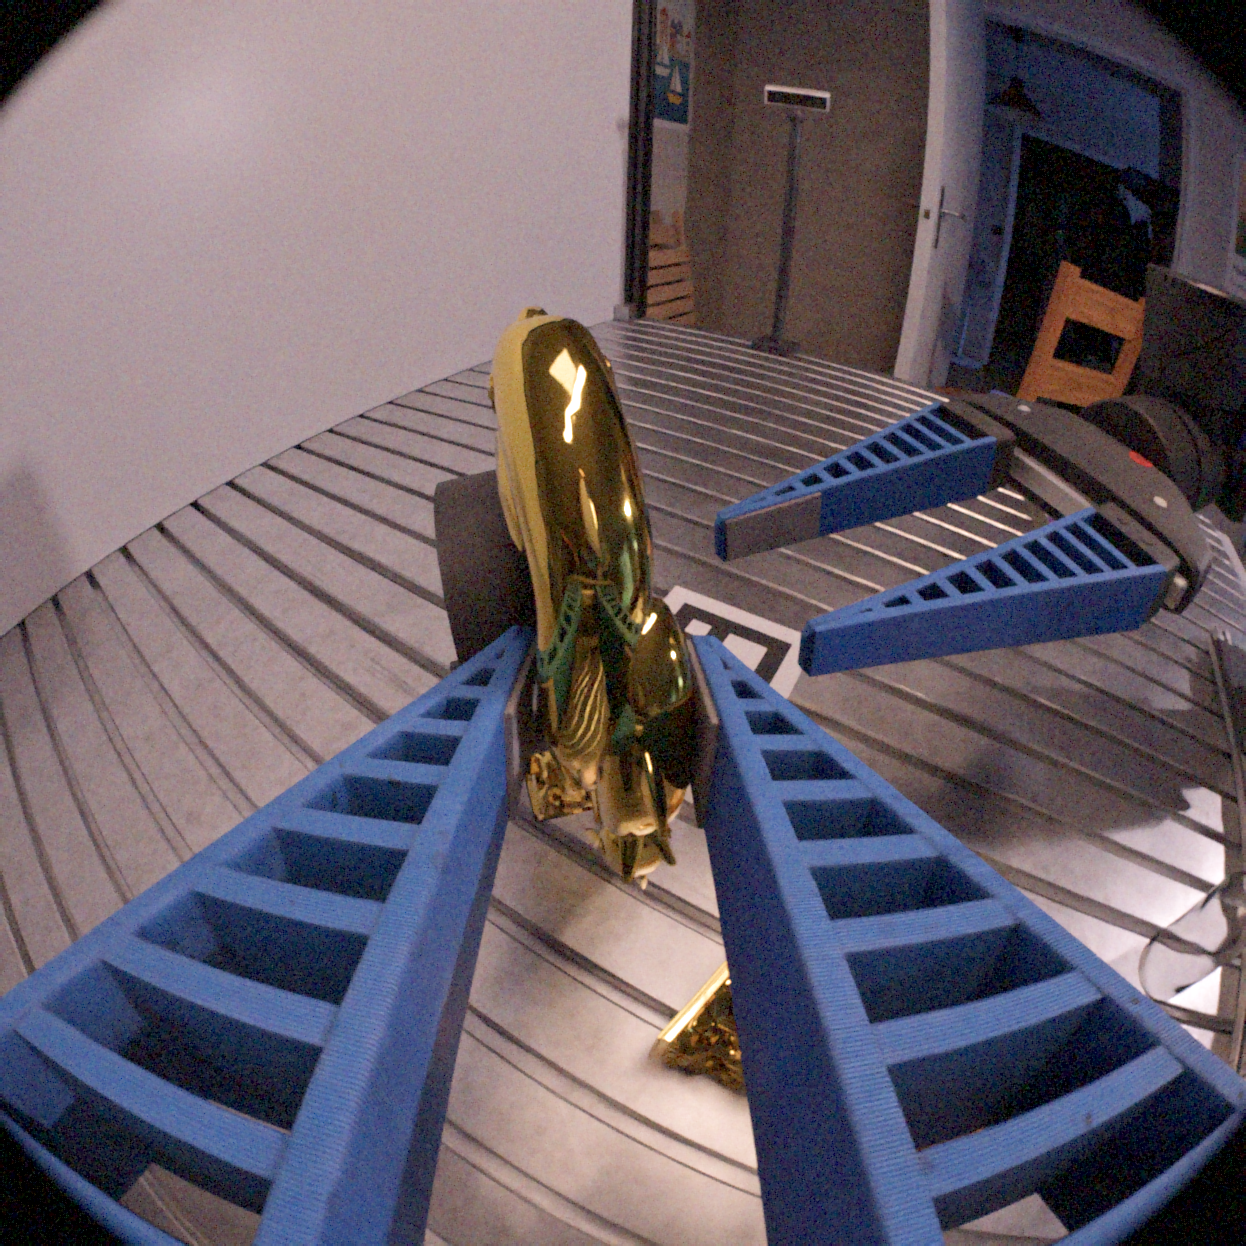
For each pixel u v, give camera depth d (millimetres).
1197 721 296
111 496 407
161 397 417
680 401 661
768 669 341
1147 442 163
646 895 249
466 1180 139
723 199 2099
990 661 347
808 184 1928
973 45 992
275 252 449
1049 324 1139
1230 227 940
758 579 406
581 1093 180
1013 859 240
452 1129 163
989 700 321
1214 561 476
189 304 399
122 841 225
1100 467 162
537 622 73
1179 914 193
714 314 2431
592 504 62
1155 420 159
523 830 260
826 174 1863
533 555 69
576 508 66
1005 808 263
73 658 327
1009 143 2781
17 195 188
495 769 67
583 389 68
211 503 486
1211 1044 125
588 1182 142
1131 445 172
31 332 270
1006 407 198
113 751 267
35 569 352
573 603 68
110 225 288
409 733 65
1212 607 404
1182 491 159
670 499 483
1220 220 958
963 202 1372
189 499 486
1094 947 194
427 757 66
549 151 668
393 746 63
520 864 247
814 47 1513
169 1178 102
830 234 2014
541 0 492
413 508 469
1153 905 202
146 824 236
